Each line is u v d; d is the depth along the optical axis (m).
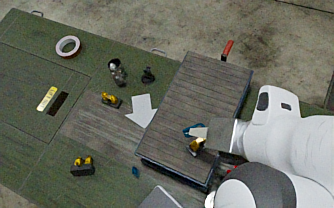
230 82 0.860
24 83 1.147
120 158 0.950
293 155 0.338
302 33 1.688
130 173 0.924
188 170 0.765
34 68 1.173
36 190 0.947
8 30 1.291
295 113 0.424
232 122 0.456
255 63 1.650
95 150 0.976
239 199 0.279
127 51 1.137
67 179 0.947
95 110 1.043
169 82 1.047
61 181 0.947
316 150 0.311
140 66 1.097
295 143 0.337
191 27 1.833
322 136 0.310
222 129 0.476
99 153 0.969
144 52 1.122
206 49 1.743
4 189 1.552
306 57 1.617
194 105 0.844
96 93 1.074
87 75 1.117
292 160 0.341
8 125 1.073
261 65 1.639
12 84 1.154
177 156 0.786
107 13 1.998
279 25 1.737
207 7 1.884
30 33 1.262
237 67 0.878
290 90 1.547
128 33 1.891
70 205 0.909
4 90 1.147
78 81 1.111
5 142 1.043
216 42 1.754
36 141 1.026
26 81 1.150
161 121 0.839
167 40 1.817
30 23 1.288
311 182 0.318
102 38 1.186
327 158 0.300
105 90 1.074
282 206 0.259
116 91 1.065
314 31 1.682
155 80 1.060
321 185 0.323
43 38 1.237
